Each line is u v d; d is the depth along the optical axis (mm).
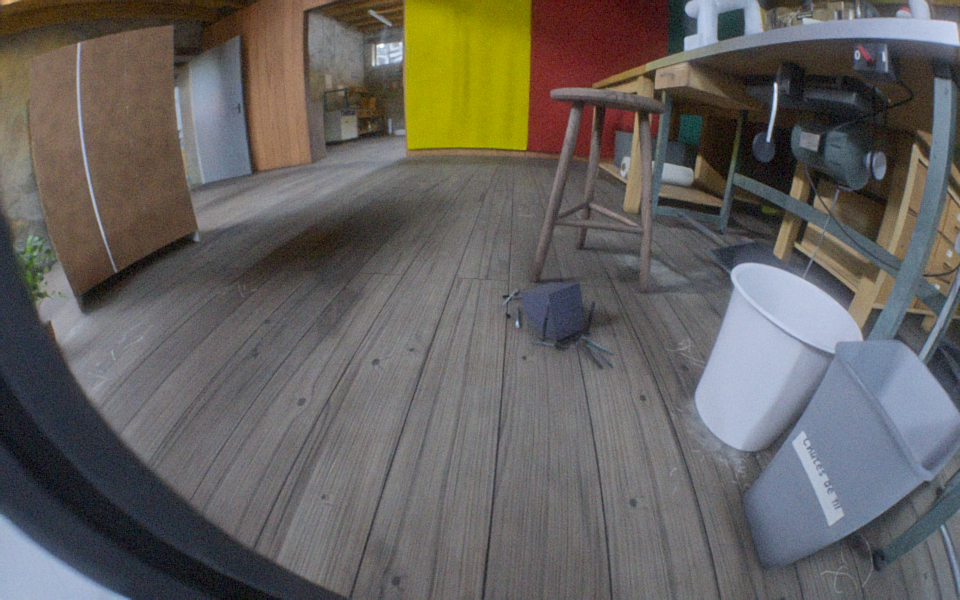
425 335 729
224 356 624
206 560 66
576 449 474
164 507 57
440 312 809
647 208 793
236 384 555
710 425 472
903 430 162
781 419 355
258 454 426
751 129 1626
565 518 373
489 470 446
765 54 485
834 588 138
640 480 413
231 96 3096
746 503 325
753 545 272
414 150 3662
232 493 353
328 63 6412
